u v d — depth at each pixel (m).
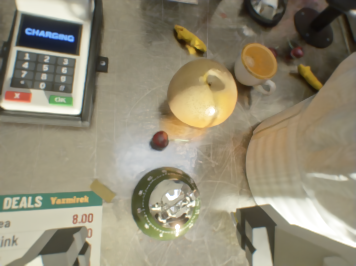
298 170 0.219
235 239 0.280
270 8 0.380
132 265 0.238
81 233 0.080
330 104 0.189
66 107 0.236
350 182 0.150
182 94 0.240
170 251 0.254
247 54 0.318
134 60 0.311
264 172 0.271
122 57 0.307
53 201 0.233
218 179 0.297
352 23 0.486
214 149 0.308
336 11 0.400
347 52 0.474
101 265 0.230
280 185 0.246
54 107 0.233
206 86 0.232
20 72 0.230
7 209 0.220
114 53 0.305
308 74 0.392
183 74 0.243
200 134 0.308
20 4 0.240
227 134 0.321
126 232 0.246
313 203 0.212
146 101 0.298
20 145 0.239
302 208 0.227
